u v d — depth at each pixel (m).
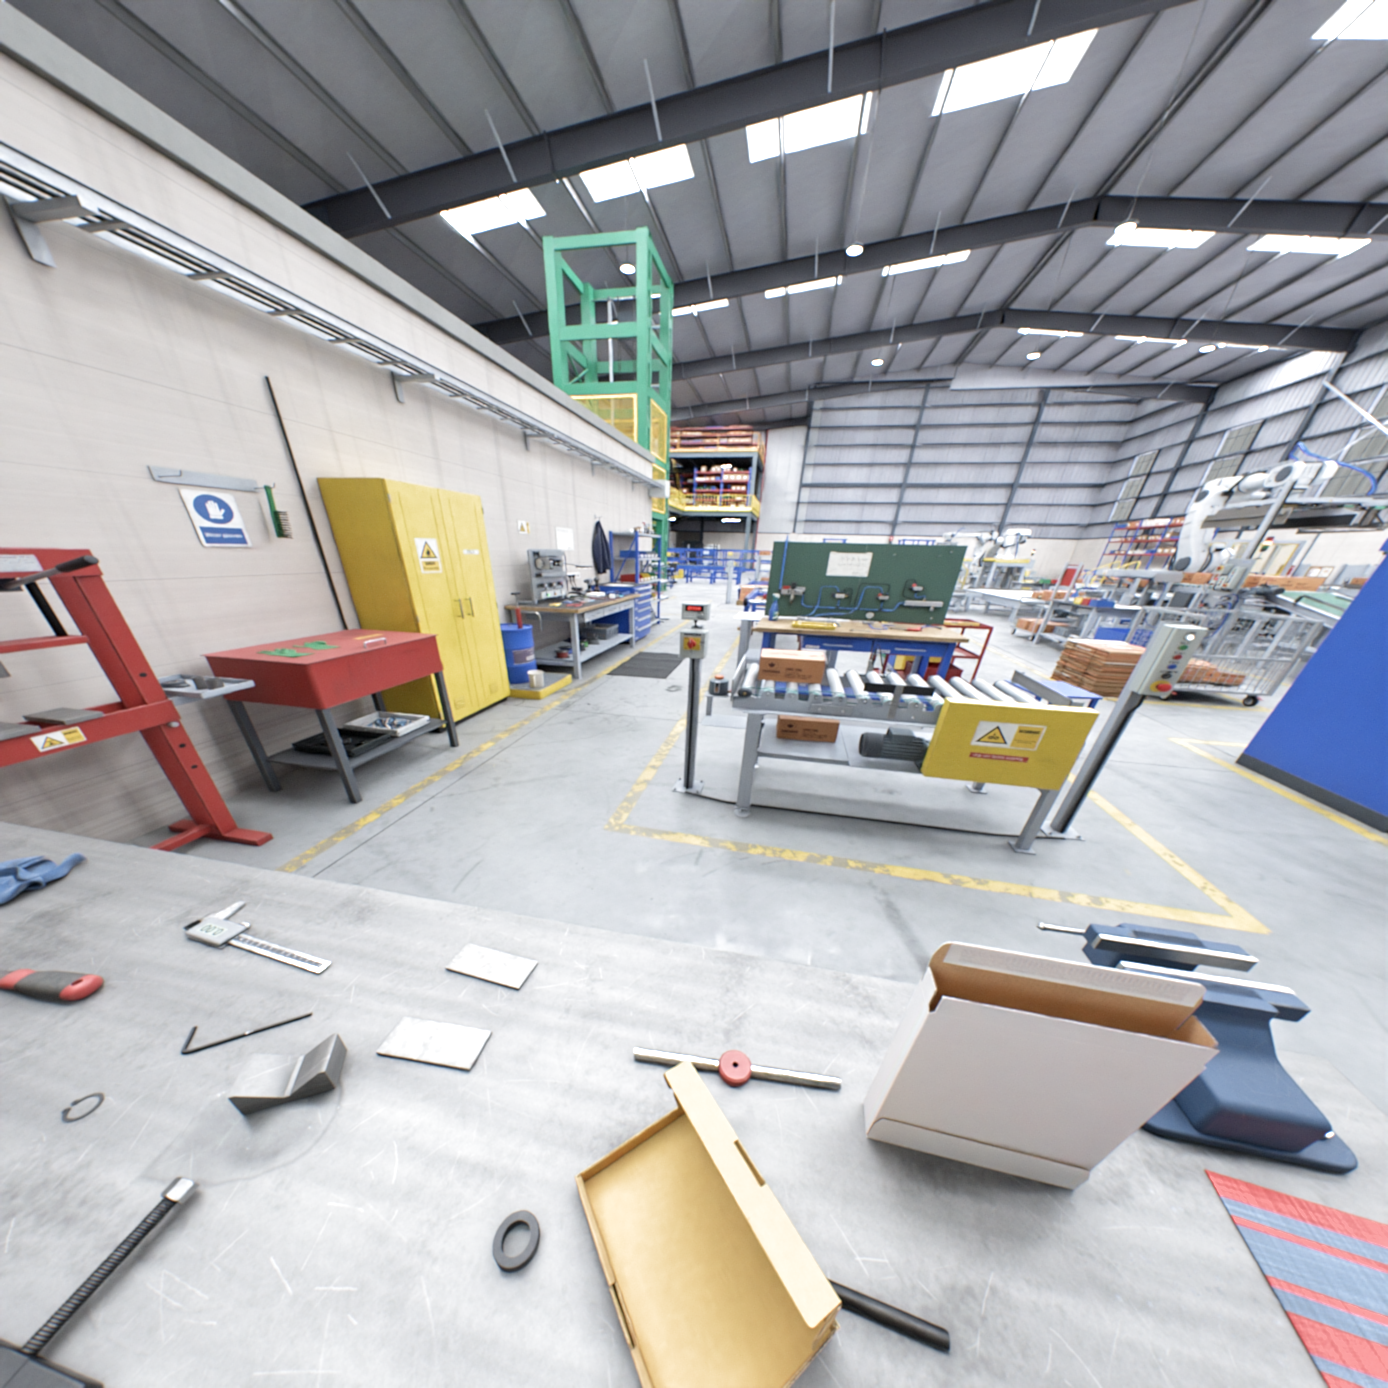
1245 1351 0.310
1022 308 17.435
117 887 0.690
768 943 1.504
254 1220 0.357
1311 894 1.801
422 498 2.625
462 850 1.920
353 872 1.775
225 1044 0.480
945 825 2.197
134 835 1.937
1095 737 3.356
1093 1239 0.359
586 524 5.613
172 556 1.925
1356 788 2.360
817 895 1.722
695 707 2.234
